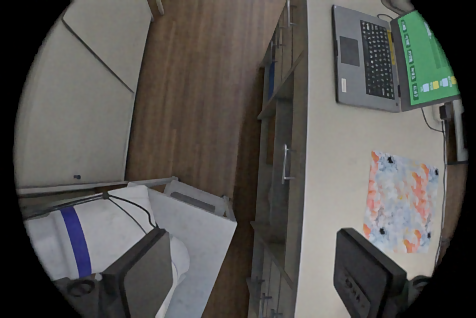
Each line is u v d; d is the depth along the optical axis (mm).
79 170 863
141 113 1437
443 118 611
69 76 729
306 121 598
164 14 1530
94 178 991
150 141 1425
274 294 753
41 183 629
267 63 1500
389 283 51
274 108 1249
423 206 612
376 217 588
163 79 1478
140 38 1324
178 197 1104
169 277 89
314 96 602
